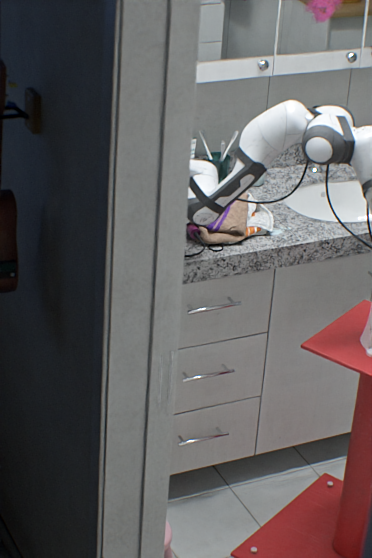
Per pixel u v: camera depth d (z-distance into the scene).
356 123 4.164
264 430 3.939
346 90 4.085
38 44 2.703
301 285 3.727
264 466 4.096
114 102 2.332
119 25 2.263
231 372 3.708
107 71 2.328
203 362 3.702
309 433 4.032
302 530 3.799
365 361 3.309
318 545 3.740
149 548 2.900
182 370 3.681
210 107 3.892
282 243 3.605
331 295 3.797
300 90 4.007
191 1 2.295
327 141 3.075
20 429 3.321
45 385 3.043
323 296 3.785
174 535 3.764
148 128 2.382
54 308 2.881
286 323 3.771
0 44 2.960
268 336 3.765
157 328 2.600
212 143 3.957
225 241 3.555
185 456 3.845
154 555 2.918
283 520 3.837
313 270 3.721
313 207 4.062
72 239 2.690
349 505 3.611
